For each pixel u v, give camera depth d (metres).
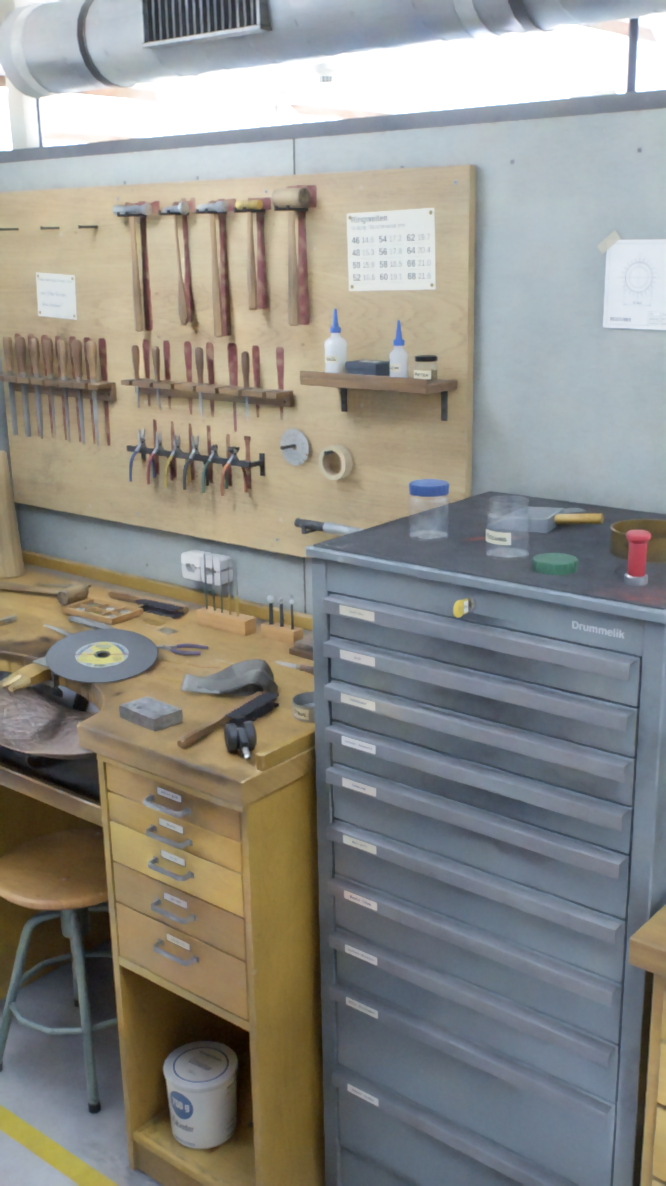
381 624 1.941
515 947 1.943
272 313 2.641
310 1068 2.336
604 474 2.257
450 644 1.891
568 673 1.768
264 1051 2.215
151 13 2.618
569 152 2.157
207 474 2.860
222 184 2.647
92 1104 2.714
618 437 2.222
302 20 2.401
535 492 2.358
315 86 6.050
